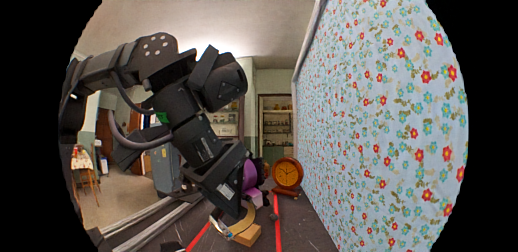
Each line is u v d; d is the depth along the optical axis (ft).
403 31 0.177
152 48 0.268
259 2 3.028
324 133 1.451
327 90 1.300
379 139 0.538
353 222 0.627
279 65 7.954
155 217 0.950
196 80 0.366
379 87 0.505
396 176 0.359
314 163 1.795
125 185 4.238
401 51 0.254
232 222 1.296
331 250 0.681
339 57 0.916
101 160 3.403
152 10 1.877
